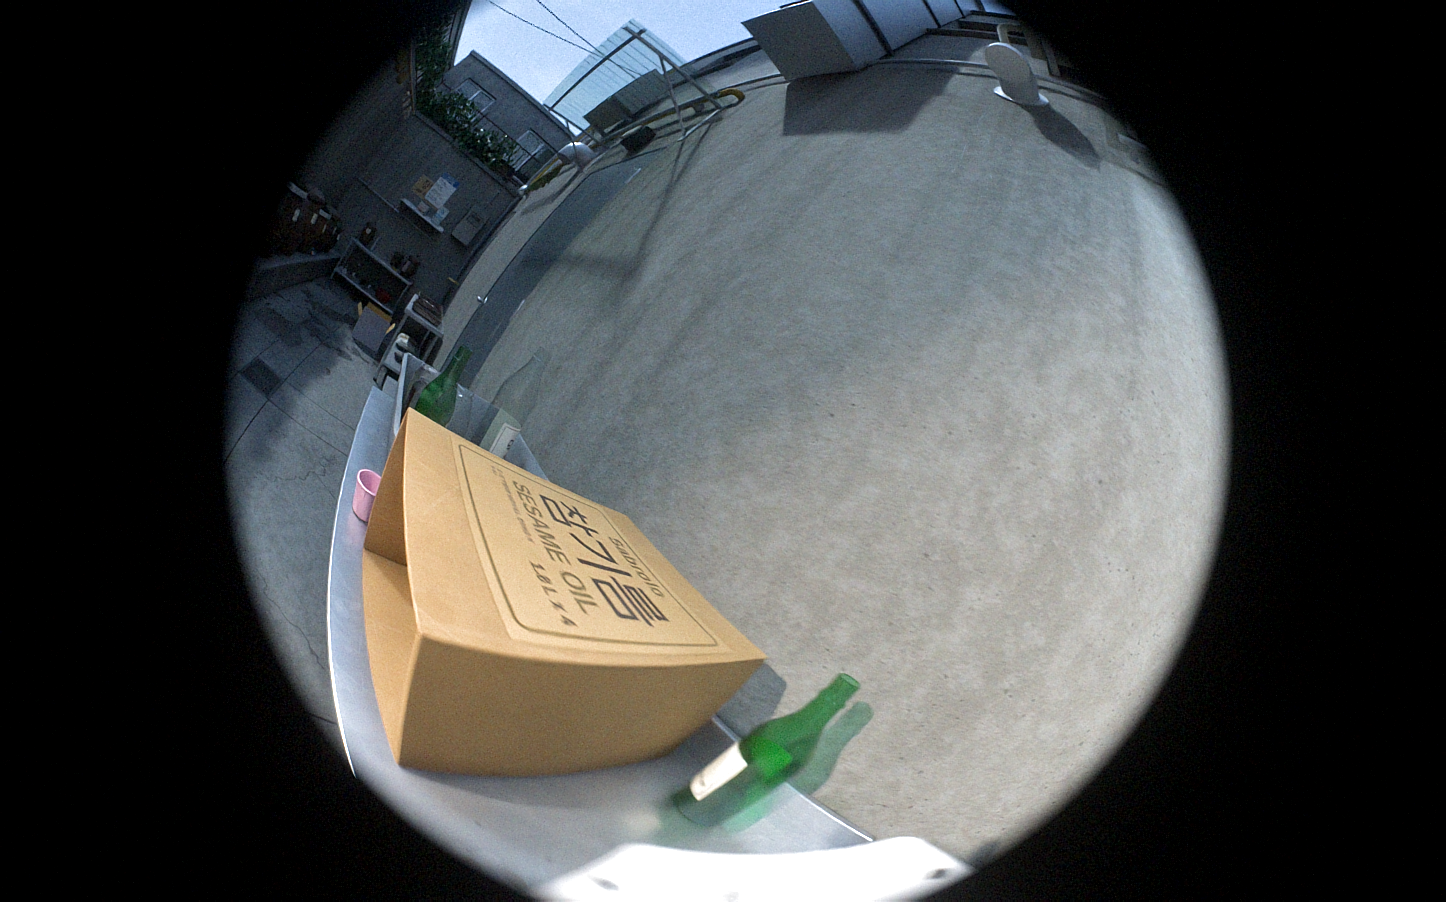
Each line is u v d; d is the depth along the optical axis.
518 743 0.158
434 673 0.108
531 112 6.112
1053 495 0.302
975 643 0.289
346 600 0.183
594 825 0.165
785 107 1.068
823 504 0.450
